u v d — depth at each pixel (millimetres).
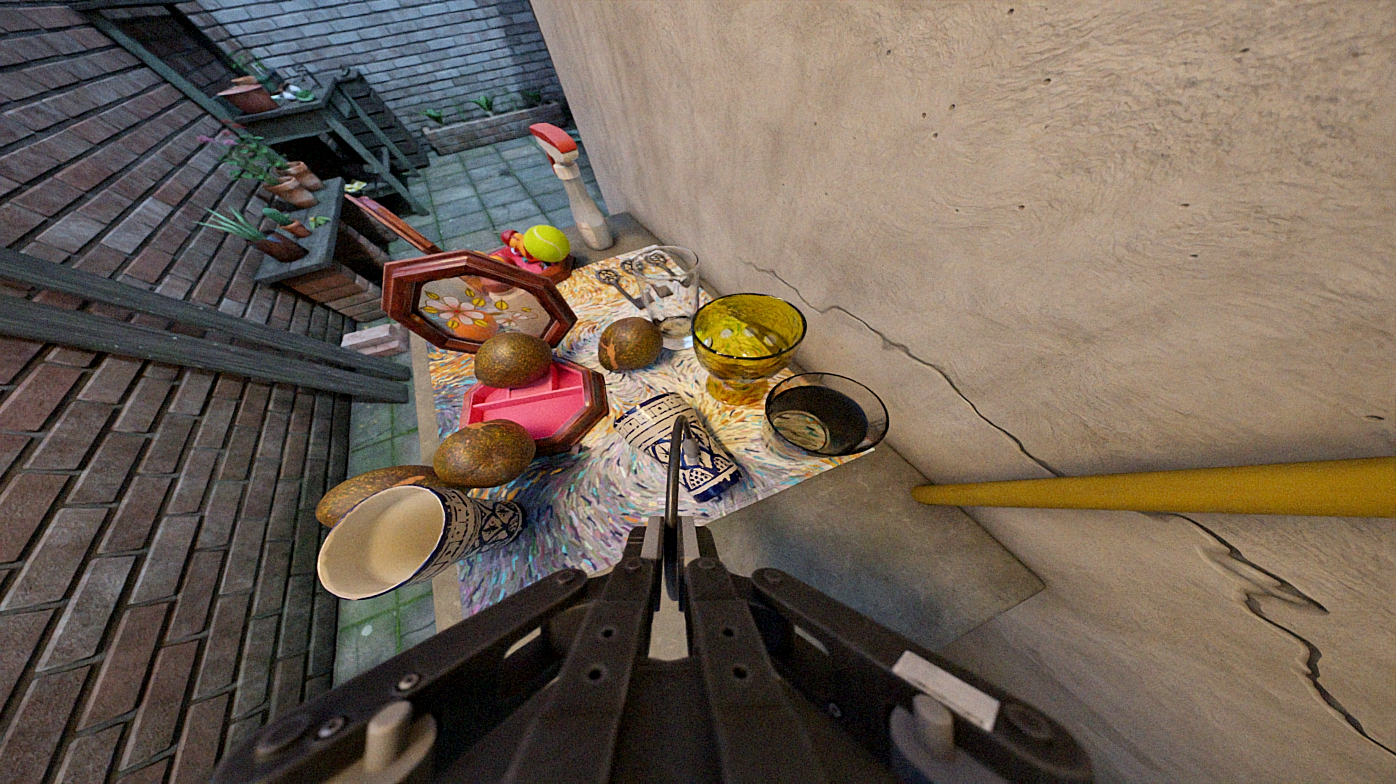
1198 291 106
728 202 315
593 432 344
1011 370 173
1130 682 225
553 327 355
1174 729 216
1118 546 178
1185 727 207
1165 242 107
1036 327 152
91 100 1207
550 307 317
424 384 411
